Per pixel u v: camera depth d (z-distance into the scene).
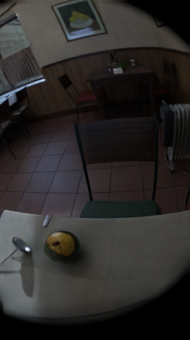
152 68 1.834
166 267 0.195
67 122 2.618
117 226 0.326
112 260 0.265
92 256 0.288
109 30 1.612
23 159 2.176
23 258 0.326
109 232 0.322
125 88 2.233
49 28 1.776
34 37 1.927
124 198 1.197
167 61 1.450
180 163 1.204
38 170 1.868
